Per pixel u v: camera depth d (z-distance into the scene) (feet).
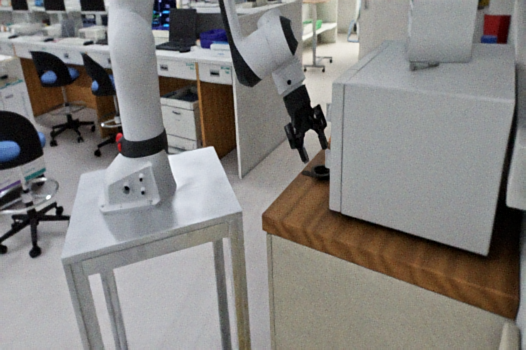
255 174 11.080
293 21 12.343
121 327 4.567
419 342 2.756
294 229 3.085
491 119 2.290
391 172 2.733
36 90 16.758
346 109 2.780
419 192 2.664
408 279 2.655
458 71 2.767
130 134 3.267
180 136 11.922
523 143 2.072
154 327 6.639
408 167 2.655
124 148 3.320
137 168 3.312
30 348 6.439
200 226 3.150
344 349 3.172
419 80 2.647
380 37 15.625
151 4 3.203
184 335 6.453
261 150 11.675
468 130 2.377
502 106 2.240
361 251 2.798
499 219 2.953
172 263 8.028
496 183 2.379
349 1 28.006
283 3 11.808
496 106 2.256
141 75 2.984
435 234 2.690
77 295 2.988
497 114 2.266
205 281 7.510
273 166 11.426
